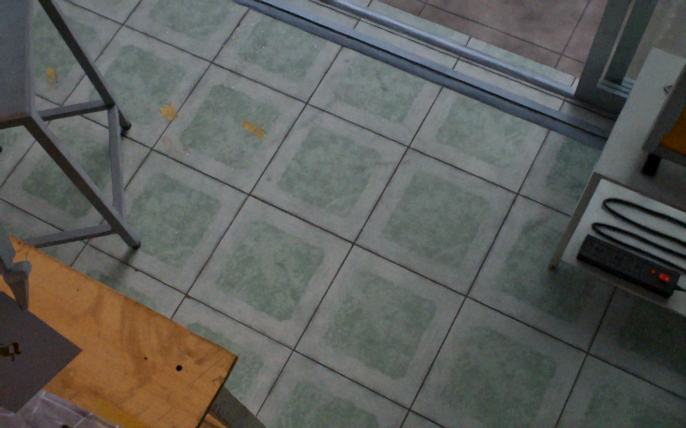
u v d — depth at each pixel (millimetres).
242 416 1340
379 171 2074
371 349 1892
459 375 1853
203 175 2105
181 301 1972
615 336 1864
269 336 1921
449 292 1933
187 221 2056
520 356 1861
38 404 1029
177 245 2031
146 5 2337
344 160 2093
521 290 1923
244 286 1976
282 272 1983
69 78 2255
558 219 1987
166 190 2095
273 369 1889
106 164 2138
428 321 1909
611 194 1917
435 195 2036
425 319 1911
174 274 2001
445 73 2169
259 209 2055
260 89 2197
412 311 1921
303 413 1844
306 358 1894
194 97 2201
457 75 2166
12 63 1463
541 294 1915
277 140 2130
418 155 2084
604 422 1790
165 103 2200
